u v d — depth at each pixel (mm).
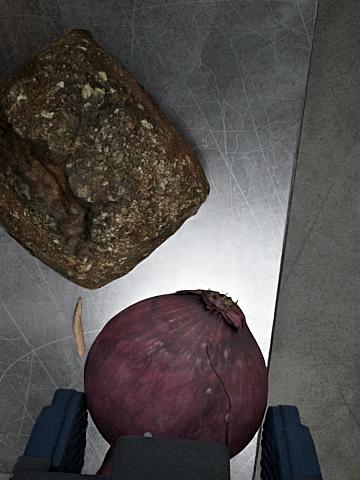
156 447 180
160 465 174
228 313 245
